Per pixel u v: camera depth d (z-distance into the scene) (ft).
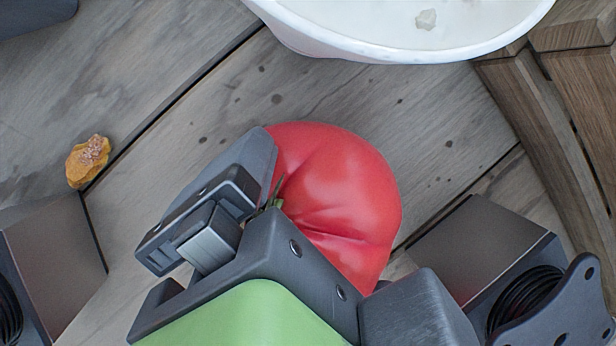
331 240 0.442
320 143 0.461
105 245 0.668
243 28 0.601
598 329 0.409
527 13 0.207
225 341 0.168
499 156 0.699
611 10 0.298
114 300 0.697
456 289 0.520
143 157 0.637
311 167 0.444
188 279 0.700
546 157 0.622
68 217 0.570
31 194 0.629
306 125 0.490
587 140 0.466
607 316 0.405
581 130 0.464
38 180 0.625
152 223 0.667
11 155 0.607
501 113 0.678
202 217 0.249
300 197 0.438
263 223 0.256
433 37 0.205
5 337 0.374
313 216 0.436
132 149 0.632
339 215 0.434
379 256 0.474
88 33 0.573
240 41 0.615
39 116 0.597
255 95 0.631
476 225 0.609
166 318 0.249
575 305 0.389
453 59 0.209
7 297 0.389
